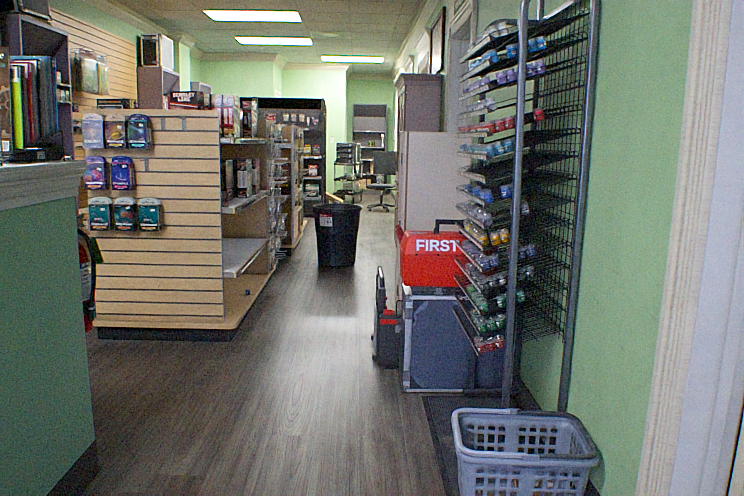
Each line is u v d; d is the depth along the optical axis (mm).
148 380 2798
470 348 2662
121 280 3284
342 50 9732
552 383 2251
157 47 7281
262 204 4461
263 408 2542
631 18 1619
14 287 1504
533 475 1730
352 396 2689
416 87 5401
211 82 10315
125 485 1930
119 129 3043
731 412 1336
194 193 3201
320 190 9241
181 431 2315
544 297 2373
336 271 5293
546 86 2379
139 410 2482
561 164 2195
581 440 1856
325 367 3030
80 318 1887
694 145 1280
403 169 3821
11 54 4150
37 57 1617
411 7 6520
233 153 4381
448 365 2716
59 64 4878
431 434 2344
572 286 1980
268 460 2123
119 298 3304
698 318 1288
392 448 2232
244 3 6460
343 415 2497
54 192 1683
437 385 2734
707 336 1297
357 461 2133
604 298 1791
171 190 3195
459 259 2634
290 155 6144
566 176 2141
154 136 3136
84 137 3037
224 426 2369
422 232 2748
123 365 2974
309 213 8892
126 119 3072
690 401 1327
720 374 1312
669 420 1365
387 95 13182
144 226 3140
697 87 1263
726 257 1262
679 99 1370
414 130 5476
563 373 2042
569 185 2039
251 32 8214
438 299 2652
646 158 1535
